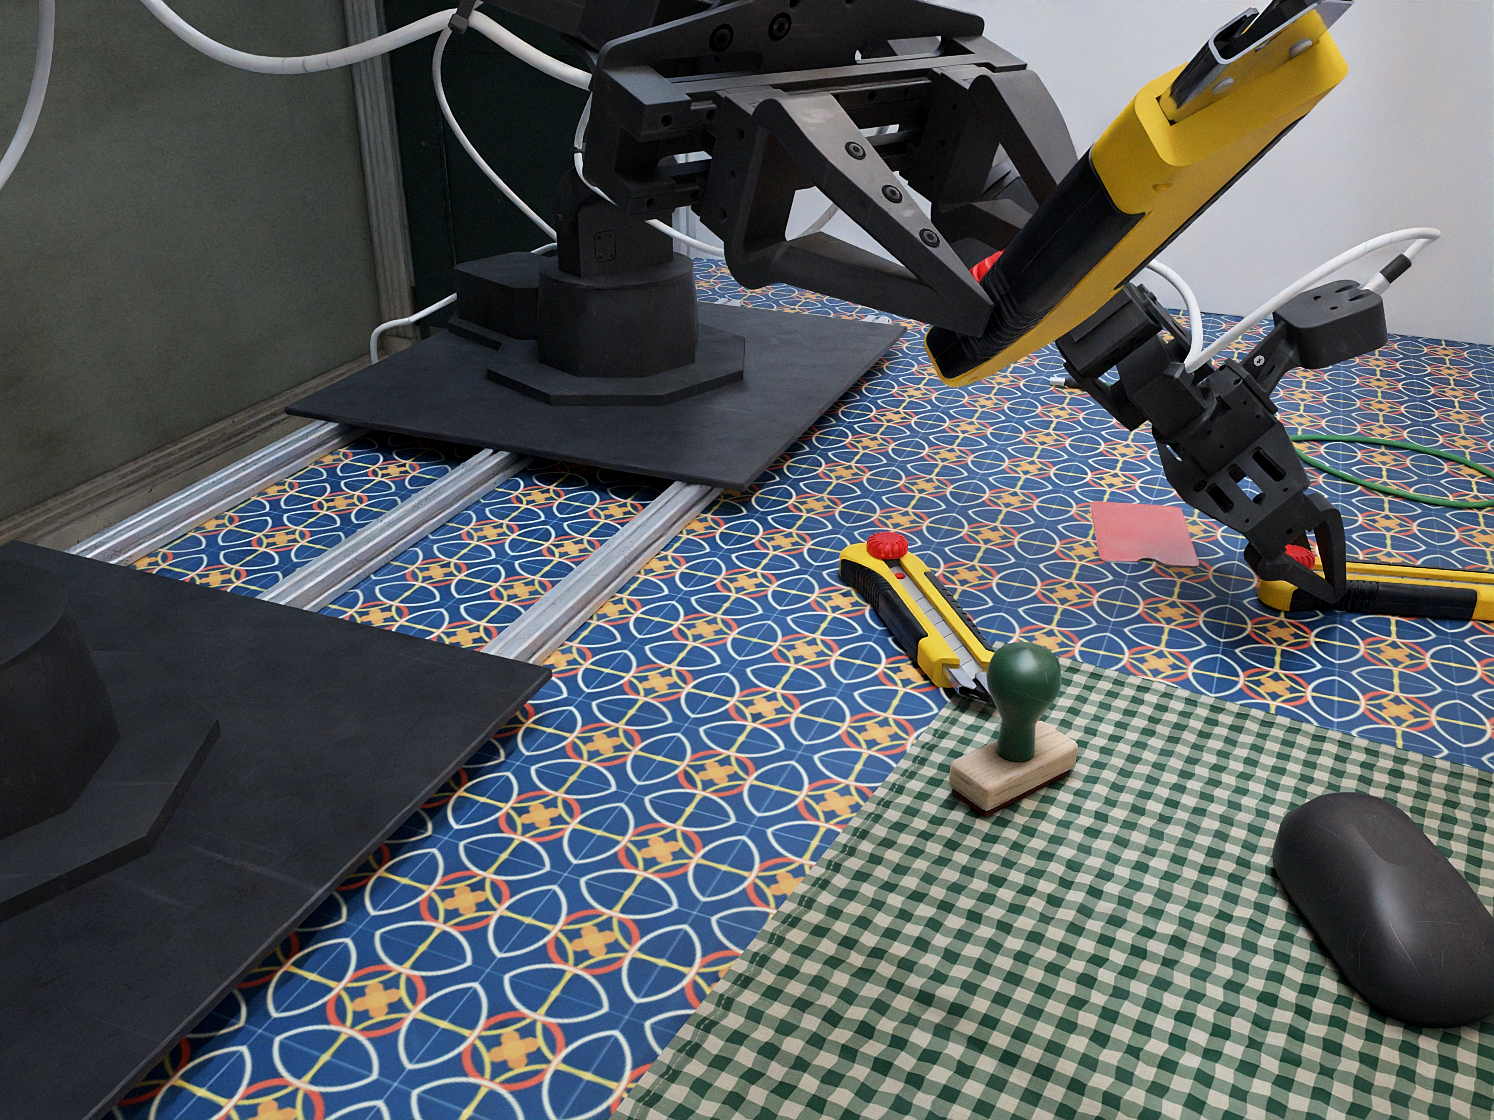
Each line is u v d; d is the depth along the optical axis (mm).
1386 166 1176
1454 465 947
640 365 1009
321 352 3098
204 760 579
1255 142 250
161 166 2567
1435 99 1138
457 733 600
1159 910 530
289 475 931
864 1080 454
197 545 833
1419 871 494
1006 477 927
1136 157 251
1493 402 1067
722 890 543
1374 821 521
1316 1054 462
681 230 1440
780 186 359
